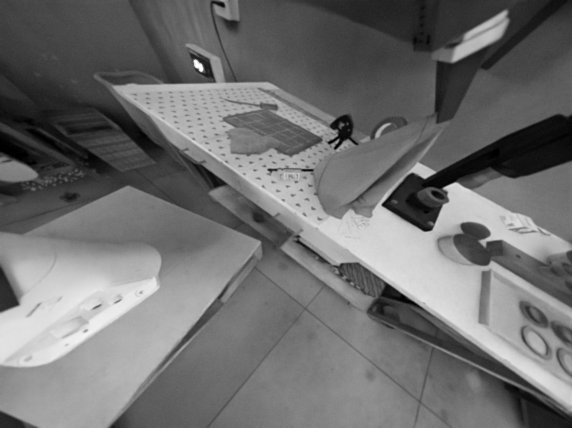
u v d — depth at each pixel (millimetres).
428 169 555
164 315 236
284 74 625
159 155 1314
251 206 1008
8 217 835
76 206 942
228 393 659
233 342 754
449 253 319
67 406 175
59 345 192
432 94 423
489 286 294
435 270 305
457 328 257
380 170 231
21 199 897
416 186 431
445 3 92
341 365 796
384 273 276
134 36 934
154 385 628
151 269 251
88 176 1067
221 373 687
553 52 291
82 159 1129
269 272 976
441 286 287
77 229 274
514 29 297
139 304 236
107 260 193
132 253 234
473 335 248
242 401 656
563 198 422
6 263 117
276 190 330
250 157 372
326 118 604
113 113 1141
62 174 1035
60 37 794
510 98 355
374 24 393
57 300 155
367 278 796
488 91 366
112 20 848
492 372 361
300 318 873
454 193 498
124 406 185
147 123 913
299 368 754
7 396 170
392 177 251
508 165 226
